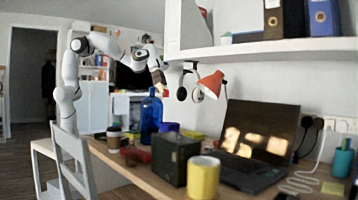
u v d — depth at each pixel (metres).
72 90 1.390
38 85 5.106
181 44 1.124
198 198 0.528
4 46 3.279
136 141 1.109
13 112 4.722
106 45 1.337
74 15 3.842
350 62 0.723
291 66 0.932
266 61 1.028
